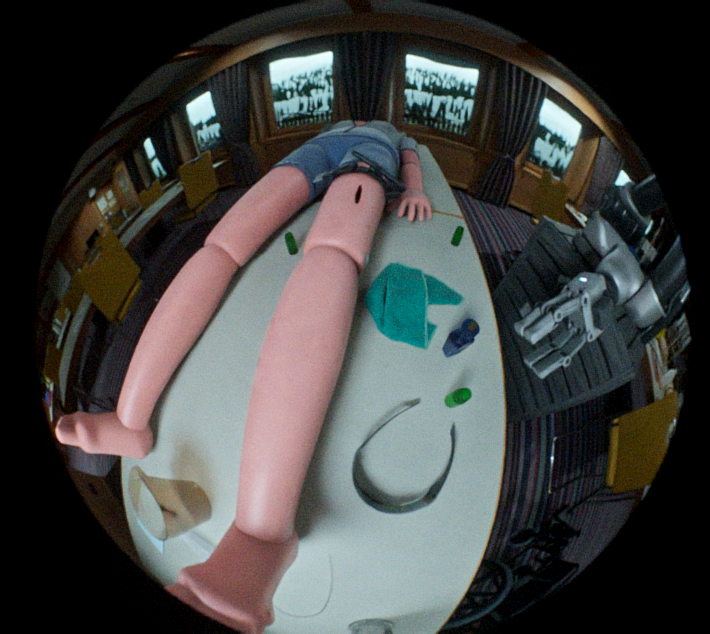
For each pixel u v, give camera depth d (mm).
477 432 236
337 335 218
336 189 320
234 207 319
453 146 1719
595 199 1149
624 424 263
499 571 225
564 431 773
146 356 187
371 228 315
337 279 239
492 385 270
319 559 142
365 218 300
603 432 659
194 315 261
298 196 413
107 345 1010
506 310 630
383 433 243
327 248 266
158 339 205
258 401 168
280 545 103
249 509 114
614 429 339
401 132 1711
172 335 225
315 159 416
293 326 203
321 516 182
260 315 333
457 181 2152
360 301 347
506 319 636
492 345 305
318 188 471
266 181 352
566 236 331
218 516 156
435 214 506
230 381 272
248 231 326
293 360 186
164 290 1350
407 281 352
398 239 436
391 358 296
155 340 201
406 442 236
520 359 573
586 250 269
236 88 898
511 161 1521
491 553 444
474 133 1612
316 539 161
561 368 390
